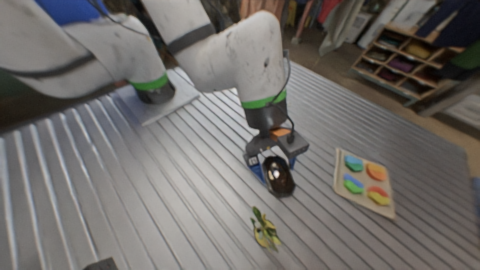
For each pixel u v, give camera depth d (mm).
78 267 274
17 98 1574
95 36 302
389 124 587
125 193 347
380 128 568
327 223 349
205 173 394
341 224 360
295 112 575
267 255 304
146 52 388
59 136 419
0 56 210
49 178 356
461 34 733
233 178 393
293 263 299
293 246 316
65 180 351
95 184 362
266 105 226
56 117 457
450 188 439
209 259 291
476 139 1886
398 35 1905
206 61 238
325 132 526
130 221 316
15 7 192
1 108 1477
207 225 324
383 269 308
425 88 2056
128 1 1993
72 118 460
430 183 443
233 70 221
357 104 647
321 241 336
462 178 465
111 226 312
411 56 1802
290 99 631
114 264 270
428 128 1920
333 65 2754
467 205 412
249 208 363
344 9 1255
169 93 520
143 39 373
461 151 540
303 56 2864
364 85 2421
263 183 372
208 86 281
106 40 314
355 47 3441
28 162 368
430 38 1607
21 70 235
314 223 347
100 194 341
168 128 471
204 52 238
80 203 334
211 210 352
